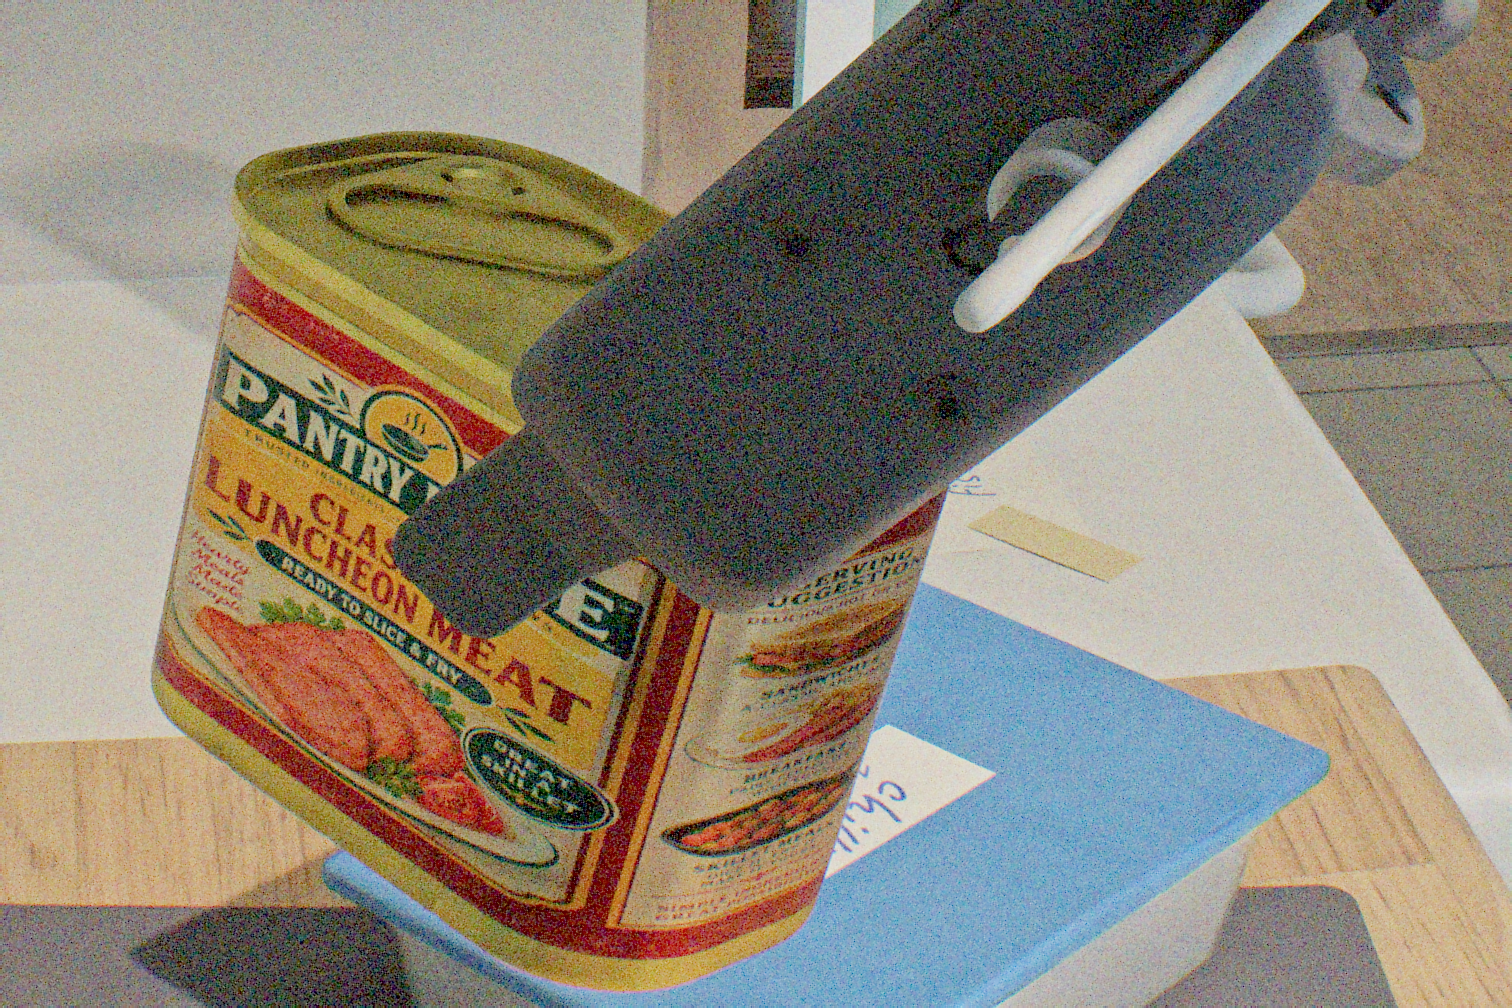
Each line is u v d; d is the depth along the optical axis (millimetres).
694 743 426
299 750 464
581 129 1316
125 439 1086
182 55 1382
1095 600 998
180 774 809
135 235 1225
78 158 1287
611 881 434
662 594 419
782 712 431
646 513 342
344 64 1375
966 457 333
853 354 333
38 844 781
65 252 1211
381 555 448
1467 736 926
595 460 343
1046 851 687
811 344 334
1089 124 316
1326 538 1030
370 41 1398
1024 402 330
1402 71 425
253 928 749
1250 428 1097
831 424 335
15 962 735
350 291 444
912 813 700
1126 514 1045
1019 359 330
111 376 1126
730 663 423
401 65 1374
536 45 1395
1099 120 316
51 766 811
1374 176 401
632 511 344
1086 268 328
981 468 1072
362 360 446
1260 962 736
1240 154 330
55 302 1177
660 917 437
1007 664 755
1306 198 3266
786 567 339
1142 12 333
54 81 1356
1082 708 737
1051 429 1097
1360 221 3217
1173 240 327
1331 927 747
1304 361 2948
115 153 1291
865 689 443
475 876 443
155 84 1354
